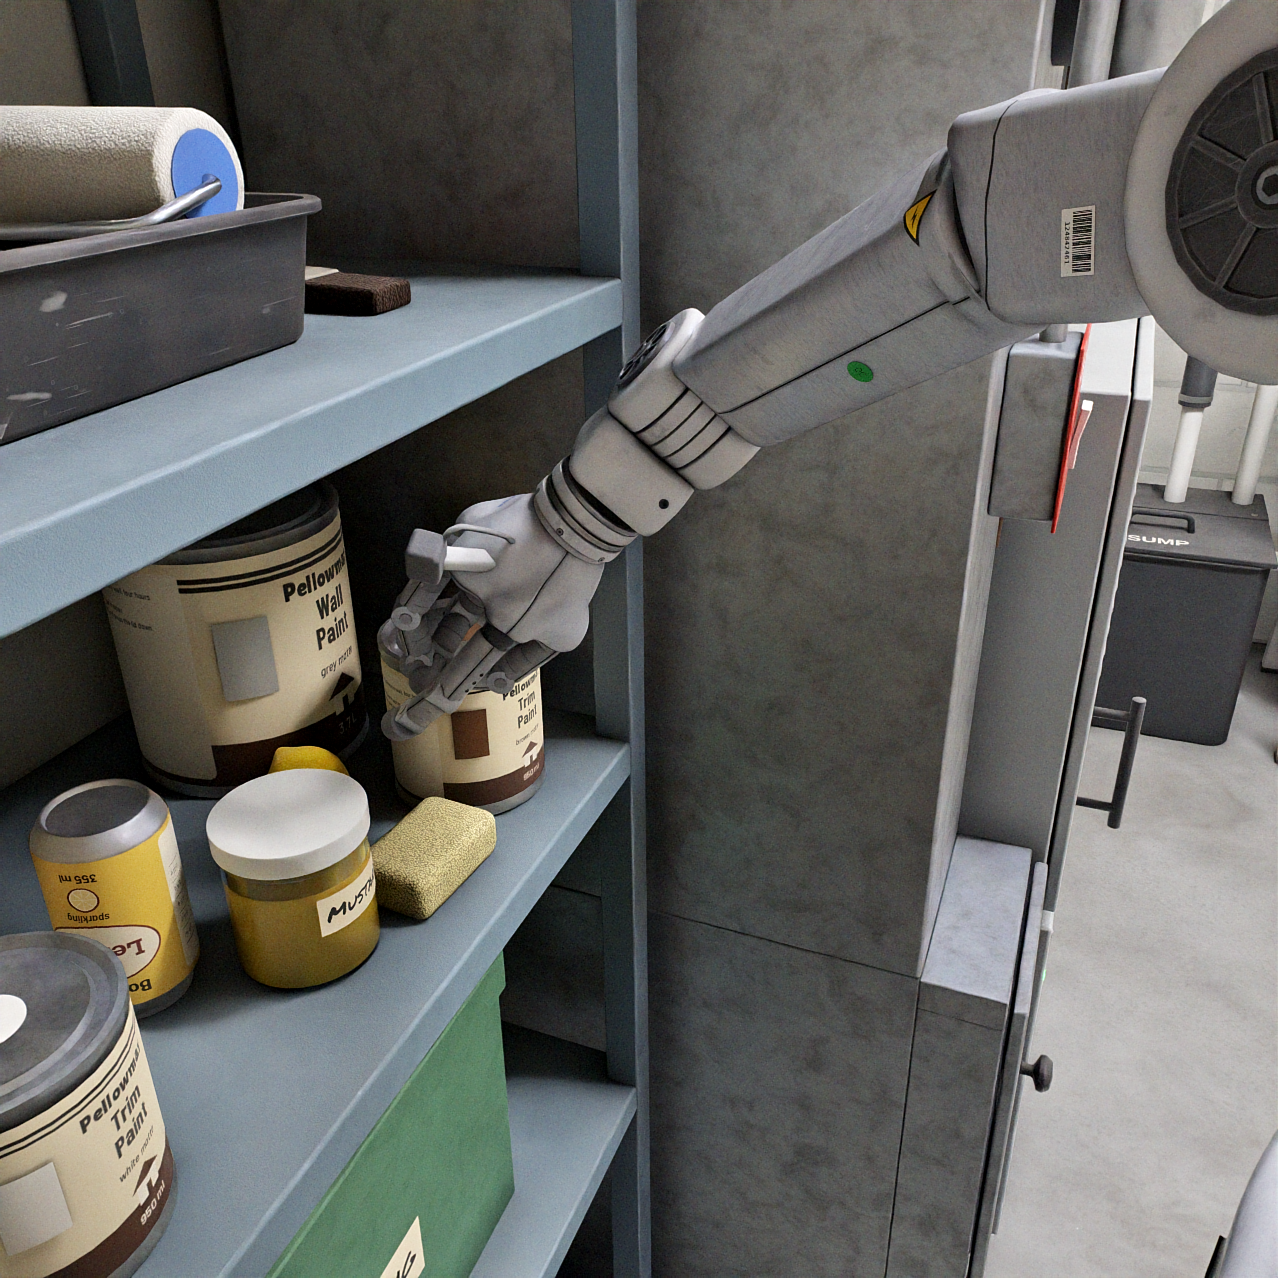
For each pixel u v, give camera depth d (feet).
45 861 1.889
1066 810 3.554
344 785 2.149
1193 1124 5.079
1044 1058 3.567
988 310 1.300
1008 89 2.169
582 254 2.378
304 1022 2.047
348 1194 2.208
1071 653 3.325
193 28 2.954
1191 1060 5.395
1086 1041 5.502
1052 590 3.269
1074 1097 5.212
